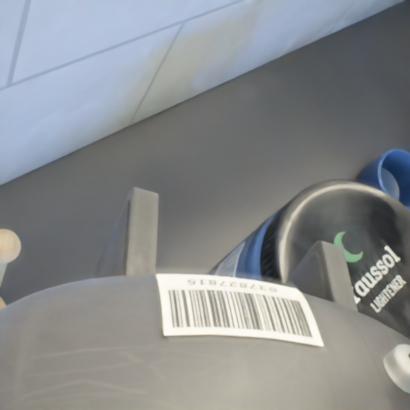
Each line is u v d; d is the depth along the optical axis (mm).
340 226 318
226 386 62
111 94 351
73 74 303
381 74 529
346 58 521
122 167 398
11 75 268
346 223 321
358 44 535
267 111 463
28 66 271
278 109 468
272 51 466
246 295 73
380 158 440
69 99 323
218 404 61
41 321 70
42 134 338
